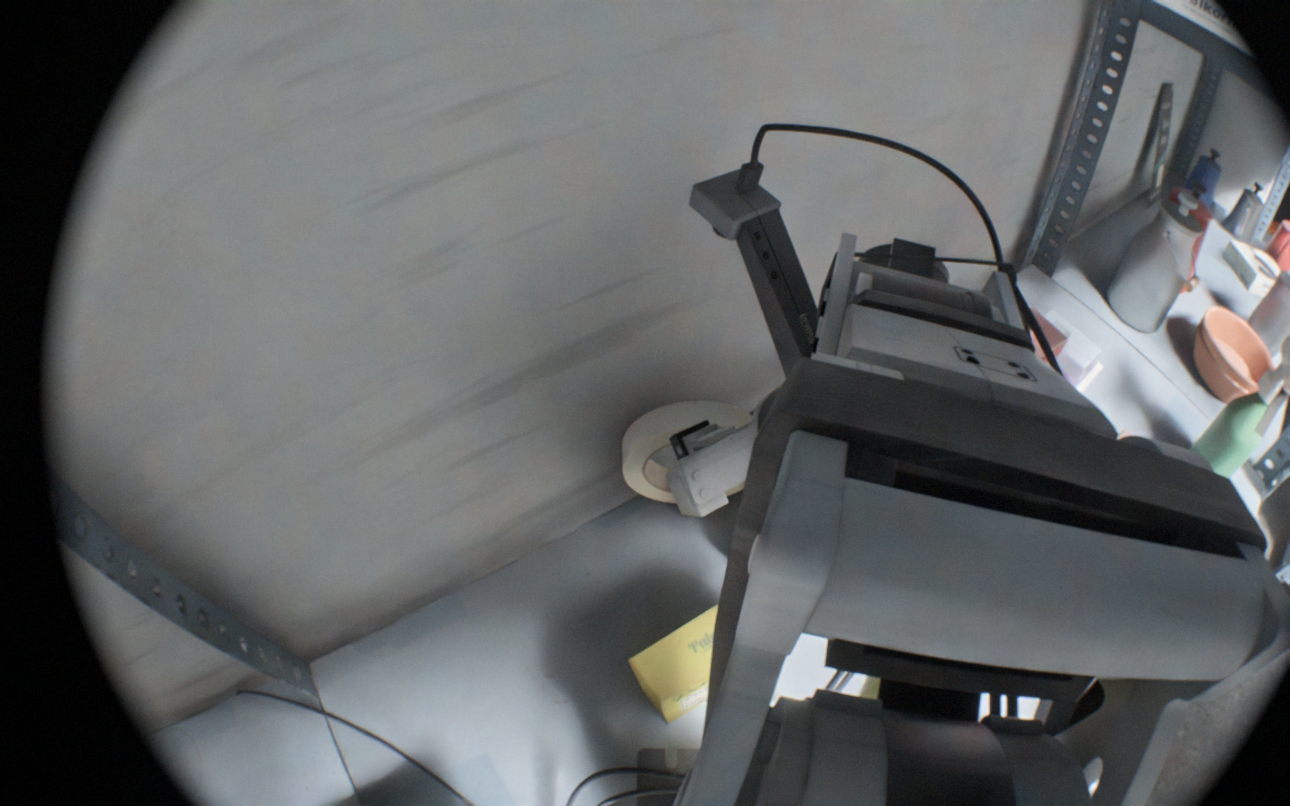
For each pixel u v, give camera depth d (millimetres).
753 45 293
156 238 166
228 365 230
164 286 181
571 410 421
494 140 252
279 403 265
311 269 234
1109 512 60
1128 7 405
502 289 316
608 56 254
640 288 380
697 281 407
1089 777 71
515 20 214
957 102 431
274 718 345
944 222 555
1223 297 730
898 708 91
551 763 356
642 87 277
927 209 519
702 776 67
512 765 352
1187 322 675
